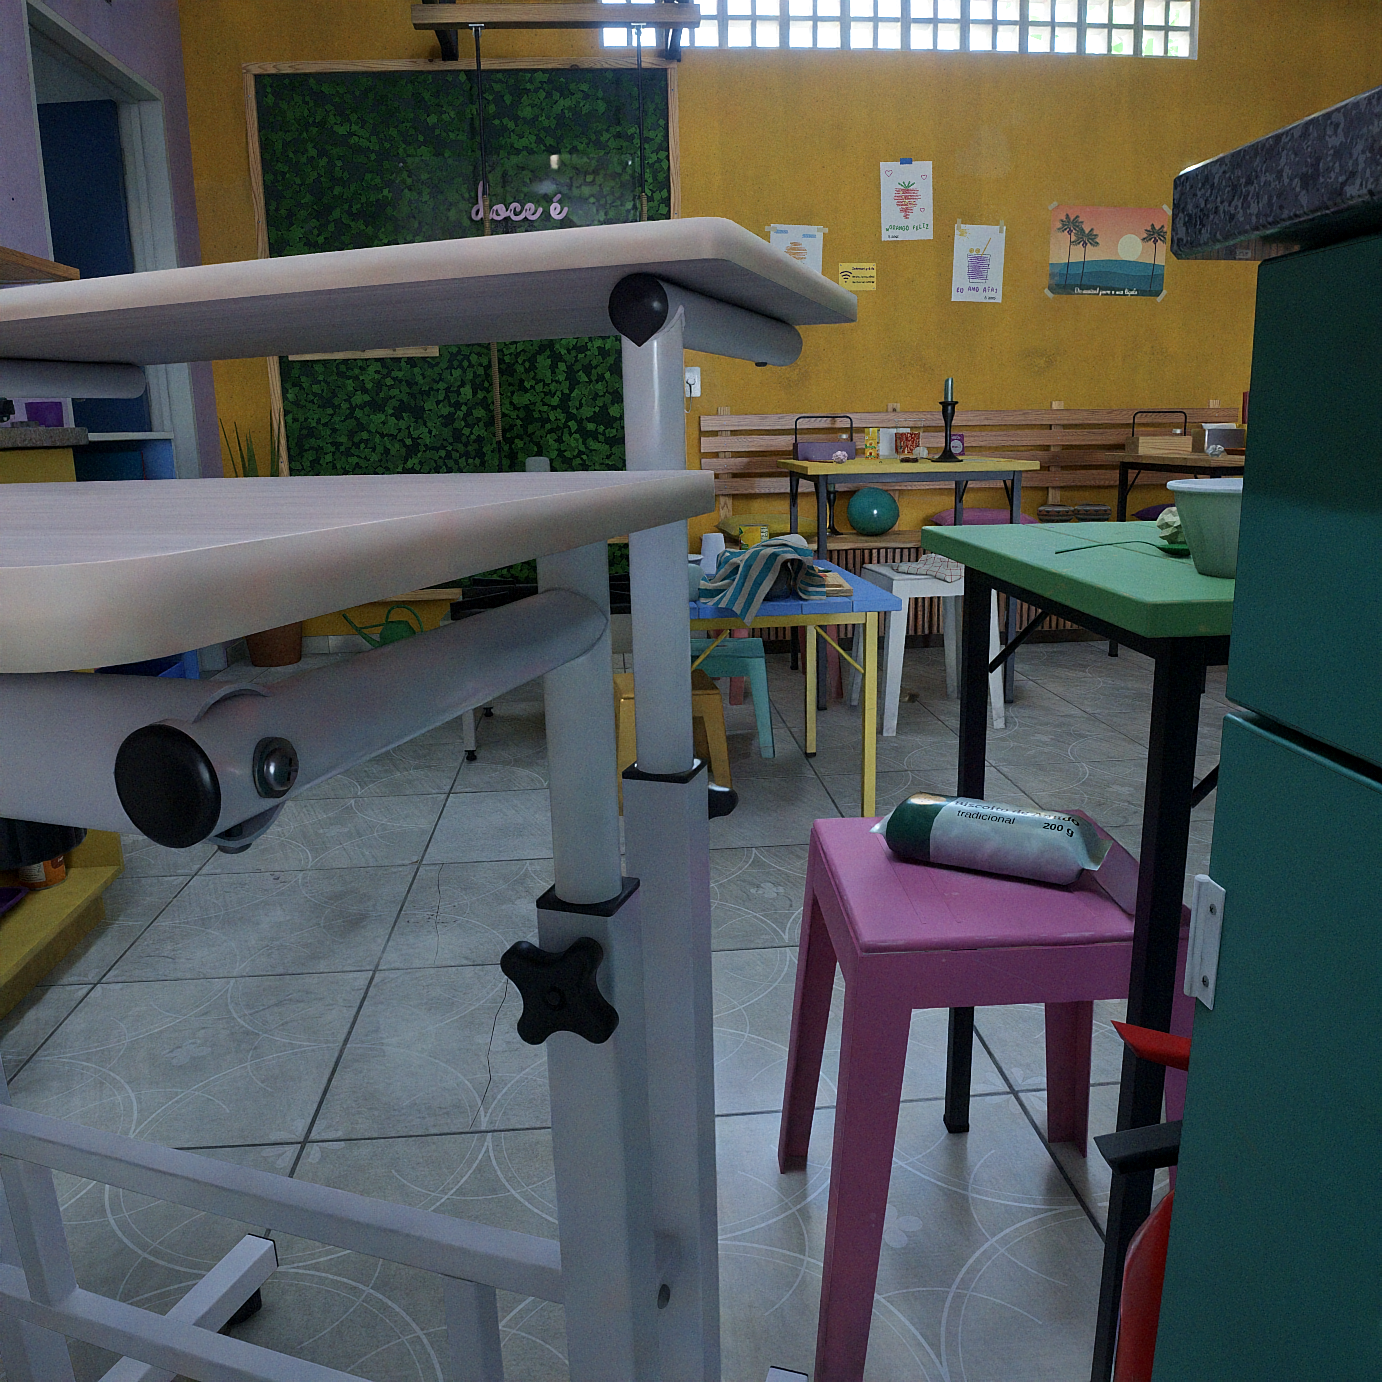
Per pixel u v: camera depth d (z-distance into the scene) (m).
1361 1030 0.327
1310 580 0.345
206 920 2.011
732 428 4.410
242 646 4.451
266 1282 1.129
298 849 2.357
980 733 1.238
